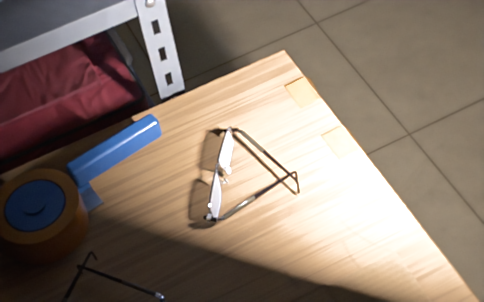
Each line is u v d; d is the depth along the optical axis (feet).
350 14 8.096
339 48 7.843
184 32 8.203
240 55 7.932
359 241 3.267
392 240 3.253
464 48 7.668
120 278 3.288
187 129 3.705
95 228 3.443
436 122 7.195
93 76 4.285
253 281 3.214
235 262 3.273
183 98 3.818
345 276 3.183
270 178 3.495
